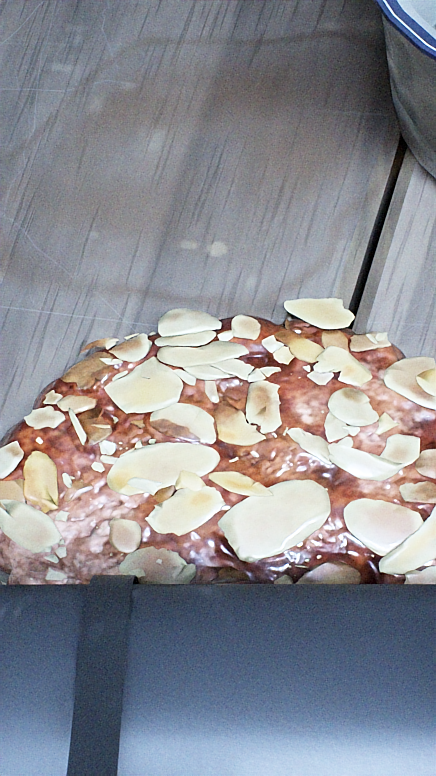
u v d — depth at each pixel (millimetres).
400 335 372
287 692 170
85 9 408
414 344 371
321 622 178
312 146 389
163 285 381
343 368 356
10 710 169
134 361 361
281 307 377
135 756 168
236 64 399
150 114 397
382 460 345
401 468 345
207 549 344
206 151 392
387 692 170
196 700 170
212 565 344
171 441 353
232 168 390
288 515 343
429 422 353
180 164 391
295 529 342
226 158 391
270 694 170
